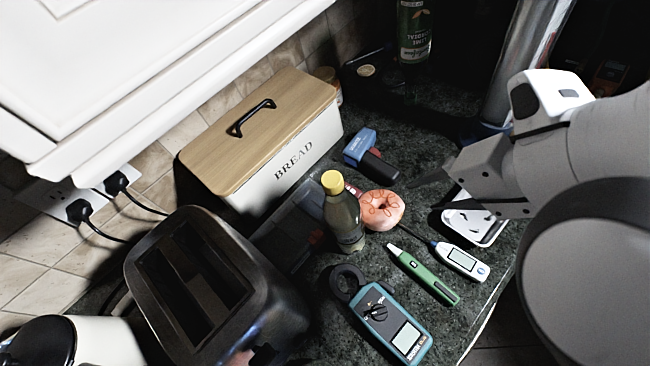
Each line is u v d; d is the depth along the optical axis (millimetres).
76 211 512
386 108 778
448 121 718
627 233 115
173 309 405
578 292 123
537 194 244
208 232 451
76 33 179
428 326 498
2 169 446
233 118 653
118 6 187
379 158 657
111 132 219
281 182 660
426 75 816
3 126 176
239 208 604
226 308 383
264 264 435
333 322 528
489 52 650
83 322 406
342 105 814
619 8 816
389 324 483
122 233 646
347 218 456
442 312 505
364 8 845
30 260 538
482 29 639
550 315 135
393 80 830
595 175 203
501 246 544
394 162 684
